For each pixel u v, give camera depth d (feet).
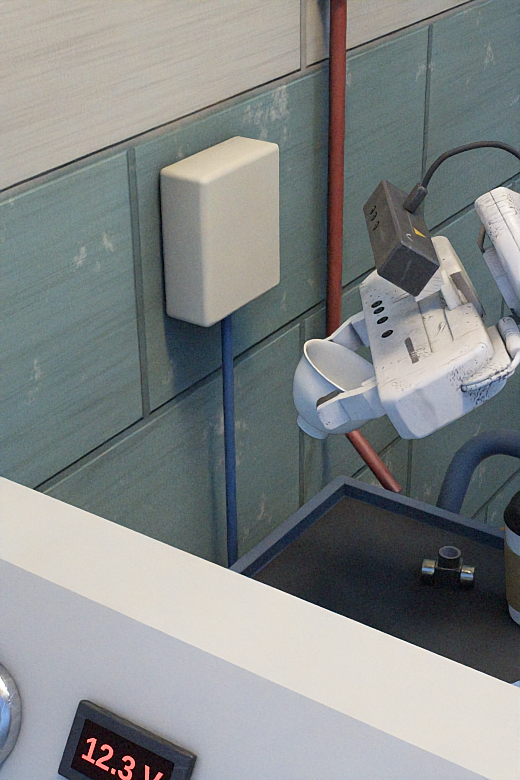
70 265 2.990
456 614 3.503
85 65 2.855
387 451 4.695
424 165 4.341
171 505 3.609
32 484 3.085
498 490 5.777
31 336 2.944
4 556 2.317
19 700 2.240
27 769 2.217
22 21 2.665
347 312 4.164
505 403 5.562
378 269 2.587
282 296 3.806
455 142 4.490
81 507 3.268
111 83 2.942
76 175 2.926
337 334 3.030
